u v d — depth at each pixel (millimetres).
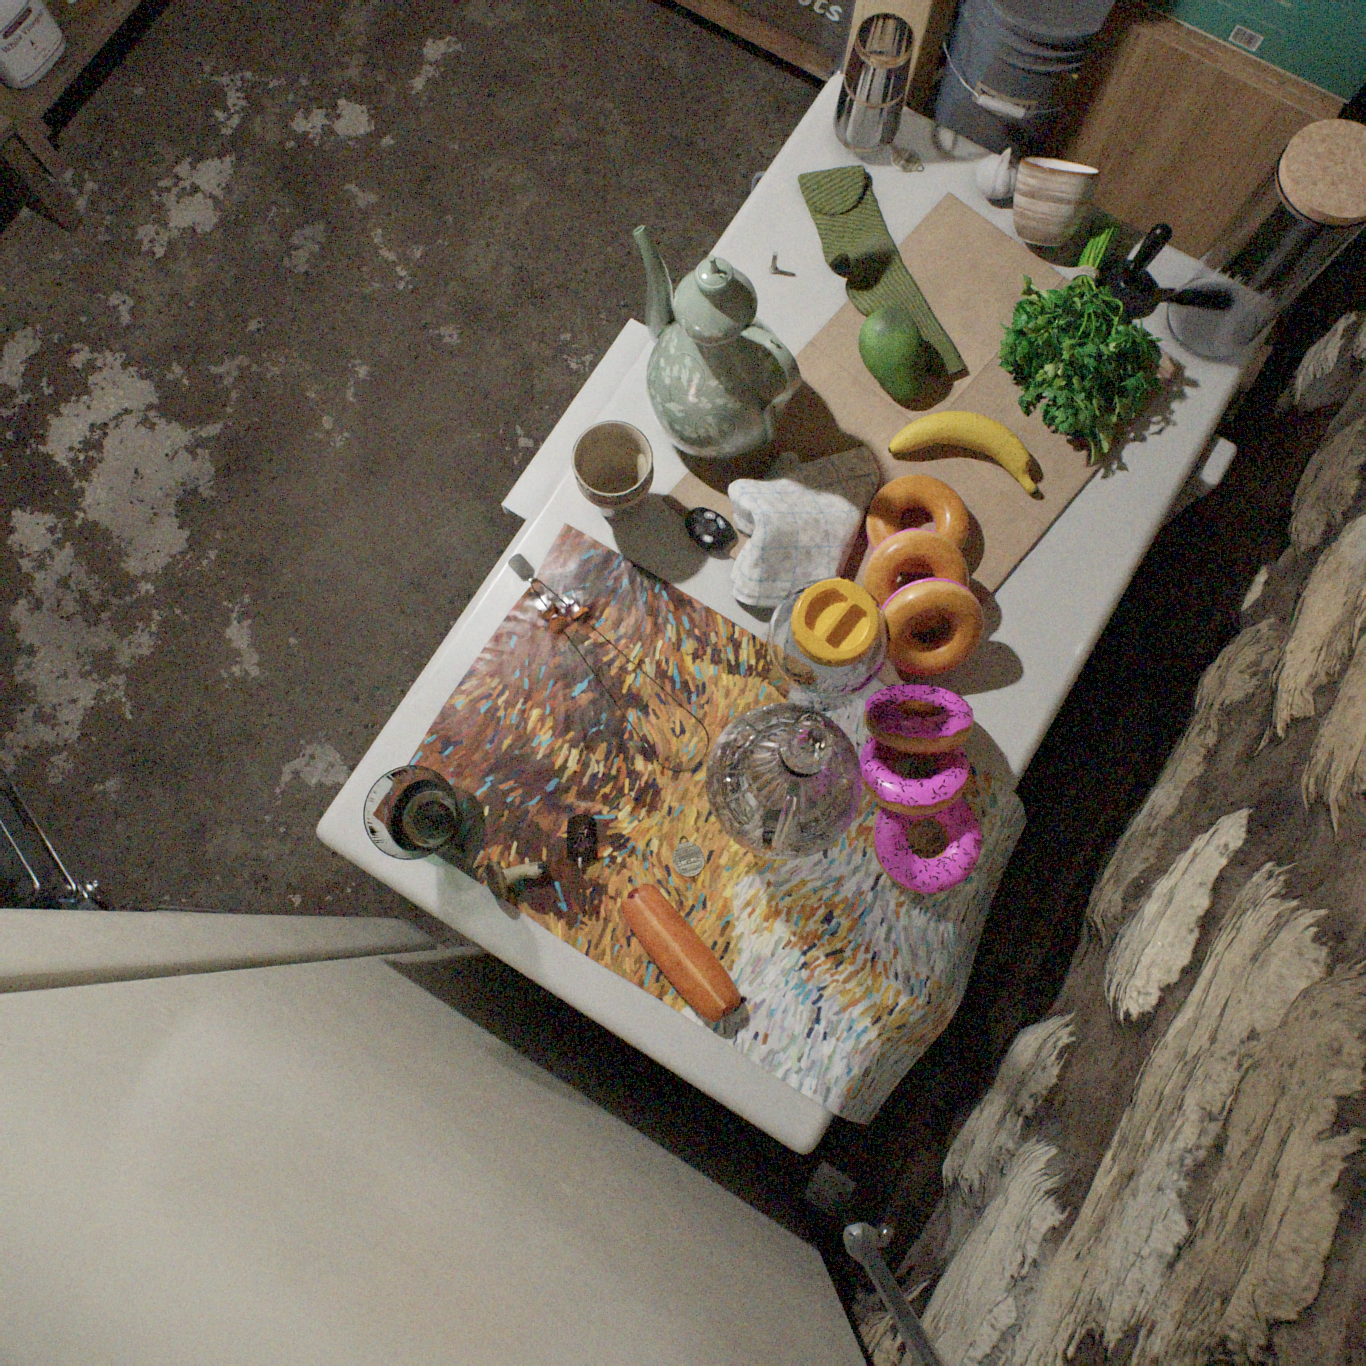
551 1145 931
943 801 1036
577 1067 1351
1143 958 961
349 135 2254
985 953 1442
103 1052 570
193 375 2137
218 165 2237
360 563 2057
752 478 1143
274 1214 515
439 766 1110
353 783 1108
